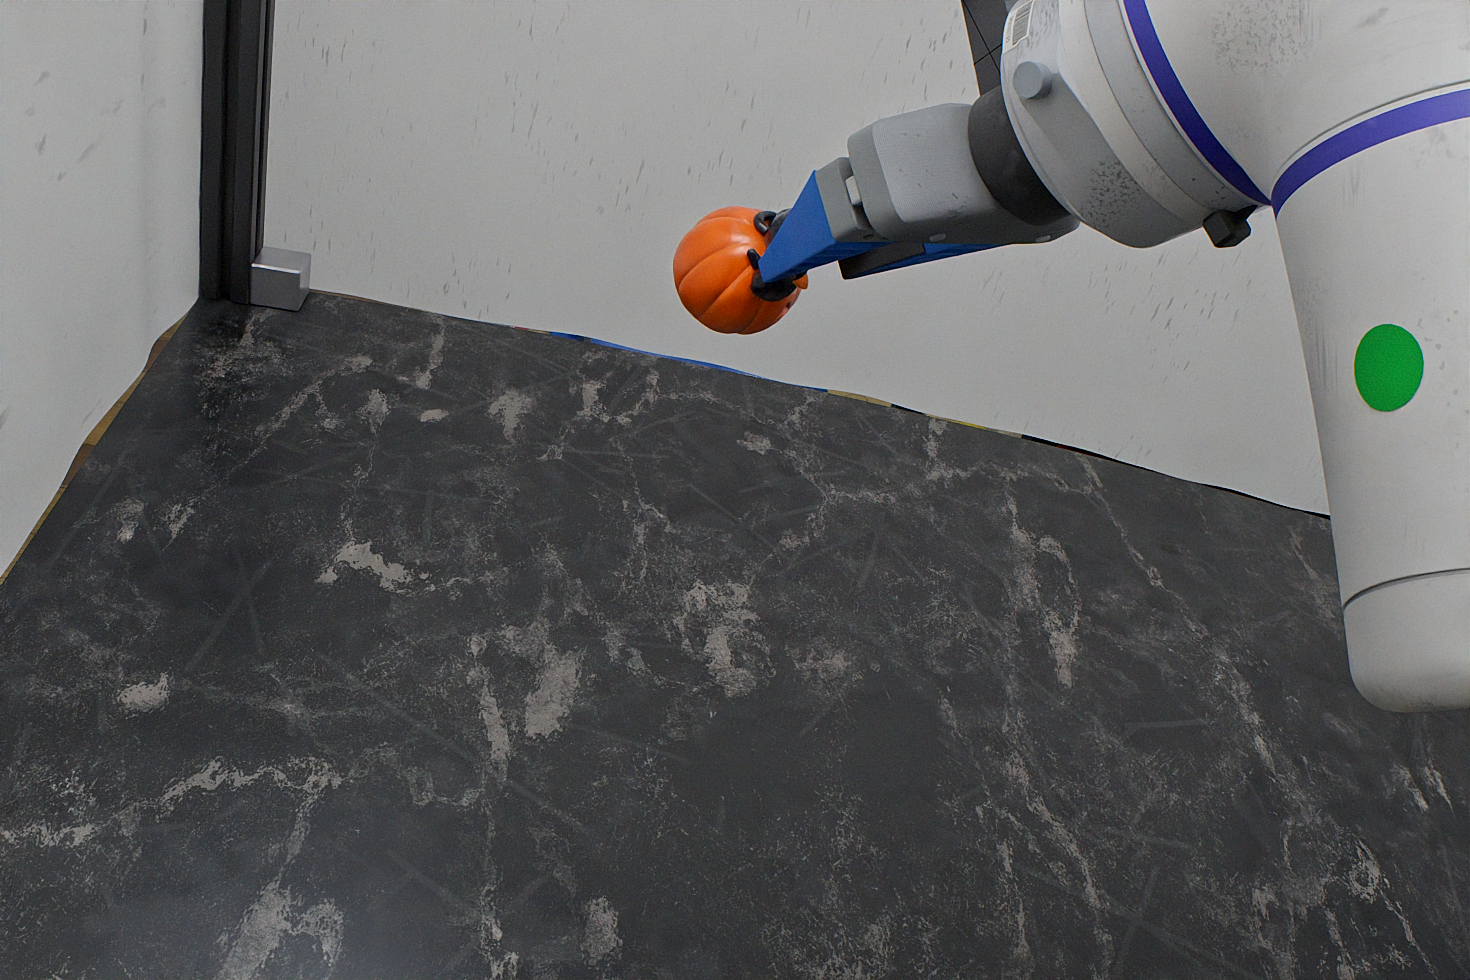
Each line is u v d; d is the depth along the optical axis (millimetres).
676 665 708
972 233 405
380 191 937
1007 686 719
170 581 725
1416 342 230
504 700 677
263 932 555
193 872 576
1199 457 912
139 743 632
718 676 704
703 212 891
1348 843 639
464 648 704
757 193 874
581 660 705
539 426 880
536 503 812
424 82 870
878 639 741
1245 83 274
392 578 744
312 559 751
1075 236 831
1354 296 246
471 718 665
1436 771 692
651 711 679
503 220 928
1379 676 249
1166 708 716
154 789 611
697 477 851
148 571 730
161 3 760
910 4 754
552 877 591
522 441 864
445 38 845
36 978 526
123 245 798
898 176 389
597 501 819
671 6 799
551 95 858
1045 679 727
